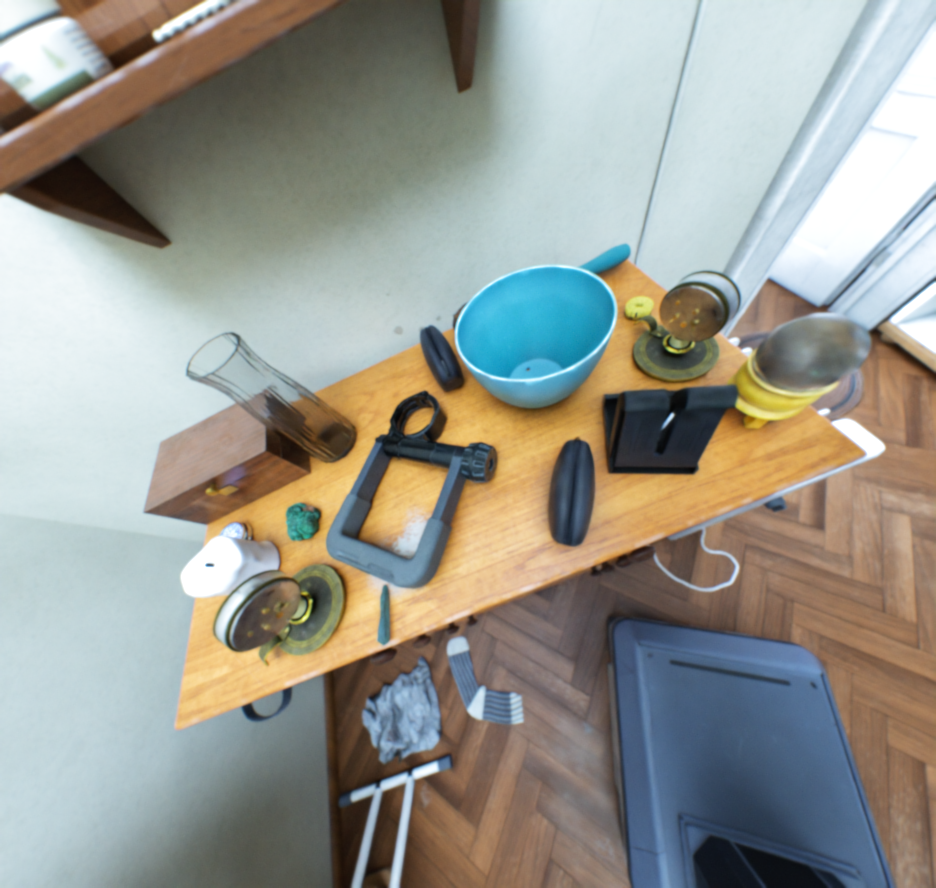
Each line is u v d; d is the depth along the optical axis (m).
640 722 0.701
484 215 0.425
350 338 0.514
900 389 1.092
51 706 0.543
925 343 1.061
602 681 0.938
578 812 0.826
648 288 0.457
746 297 0.759
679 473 0.323
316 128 0.308
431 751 0.968
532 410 0.411
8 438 0.465
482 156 0.370
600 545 0.314
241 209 0.339
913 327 1.096
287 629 0.344
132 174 0.294
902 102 0.909
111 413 0.486
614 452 0.352
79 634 0.608
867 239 1.094
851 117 0.464
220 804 0.705
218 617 0.268
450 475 0.347
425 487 0.400
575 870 0.781
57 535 0.635
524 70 0.322
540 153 0.387
